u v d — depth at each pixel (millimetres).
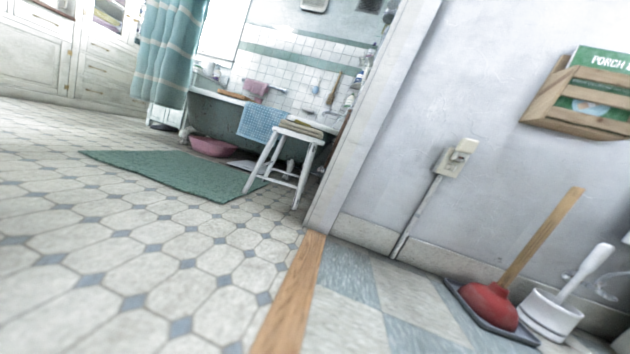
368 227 673
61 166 615
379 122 599
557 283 591
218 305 324
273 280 414
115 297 289
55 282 285
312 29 1734
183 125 1706
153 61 1098
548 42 510
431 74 577
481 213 605
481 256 624
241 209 696
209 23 1979
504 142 564
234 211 665
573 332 559
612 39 484
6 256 300
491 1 522
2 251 306
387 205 662
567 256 575
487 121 565
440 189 619
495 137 567
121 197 547
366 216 683
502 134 562
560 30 502
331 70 1744
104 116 1624
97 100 1730
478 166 587
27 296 258
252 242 523
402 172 635
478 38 540
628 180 519
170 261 382
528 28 514
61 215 415
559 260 580
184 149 1325
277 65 1840
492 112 559
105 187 572
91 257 341
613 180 525
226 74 1969
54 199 457
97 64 1634
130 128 1467
